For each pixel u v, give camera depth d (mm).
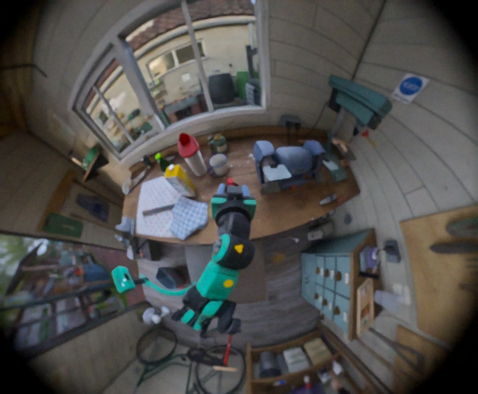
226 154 655
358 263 160
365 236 238
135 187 653
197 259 529
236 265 100
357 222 407
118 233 858
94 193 505
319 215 421
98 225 479
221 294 80
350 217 514
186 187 462
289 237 1140
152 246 1044
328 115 471
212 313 56
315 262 612
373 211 237
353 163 453
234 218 146
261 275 450
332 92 219
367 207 306
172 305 667
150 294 706
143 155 662
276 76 310
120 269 115
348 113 305
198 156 489
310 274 632
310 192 485
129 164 673
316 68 168
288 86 358
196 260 526
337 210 744
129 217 531
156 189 603
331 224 789
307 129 635
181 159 688
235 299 375
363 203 357
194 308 59
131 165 695
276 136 692
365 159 299
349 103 157
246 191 253
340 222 669
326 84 237
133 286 110
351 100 135
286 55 162
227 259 97
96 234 395
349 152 341
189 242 446
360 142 306
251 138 698
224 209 167
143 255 900
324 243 818
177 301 736
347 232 523
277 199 496
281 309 587
